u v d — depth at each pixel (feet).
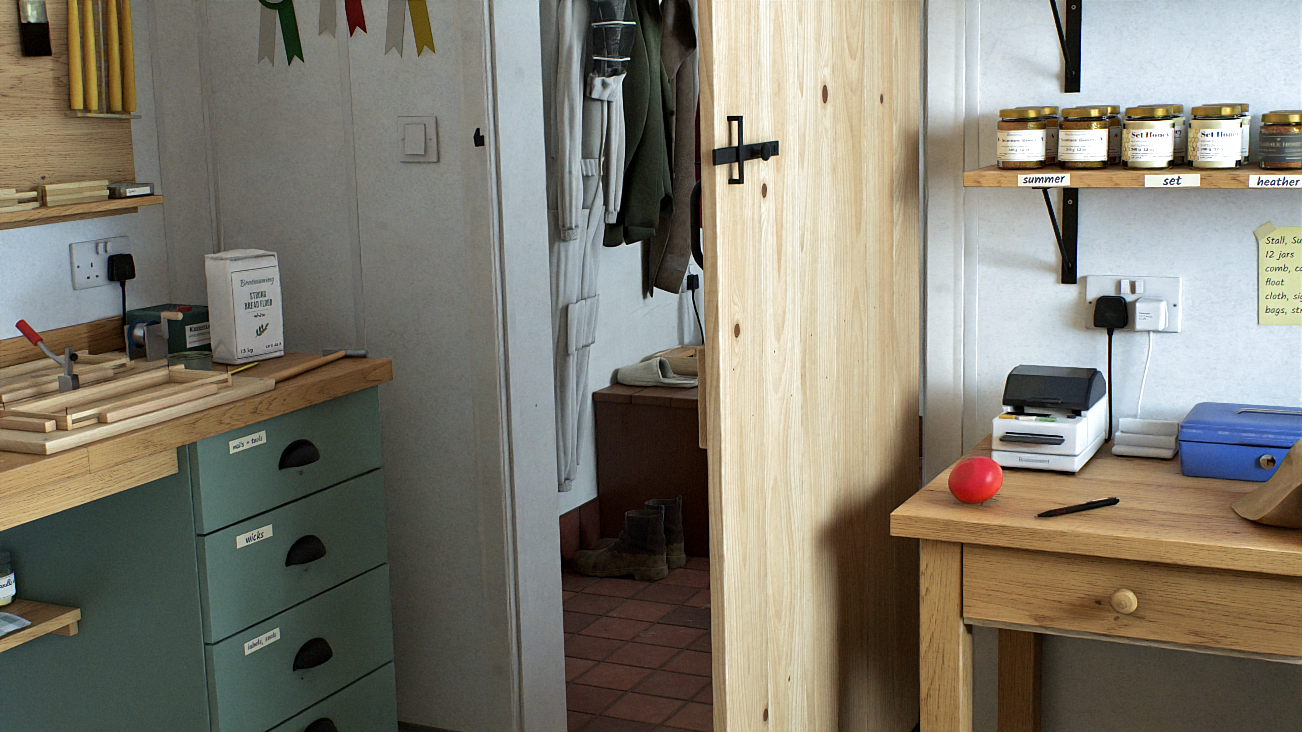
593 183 14.861
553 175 14.655
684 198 16.802
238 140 10.990
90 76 9.863
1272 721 8.726
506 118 10.250
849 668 8.376
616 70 14.838
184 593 8.788
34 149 9.658
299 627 9.425
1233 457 7.875
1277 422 7.868
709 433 6.793
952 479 7.596
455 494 10.730
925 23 8.931
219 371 9.681
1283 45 8.135
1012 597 7.446
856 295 8.161
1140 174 7.793
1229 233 8.395
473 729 10.995
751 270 6.948
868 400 8.414
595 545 16.046
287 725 9.376
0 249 9.560
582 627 14.082
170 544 8.771
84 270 10.104
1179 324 8.549
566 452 15.231
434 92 10.273
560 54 14.239
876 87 8.260
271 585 9.181
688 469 15.875
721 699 6.986
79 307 10.128
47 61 9.710
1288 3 8.093
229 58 10.905
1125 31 8.443
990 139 8.835
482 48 10.049
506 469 10.541
